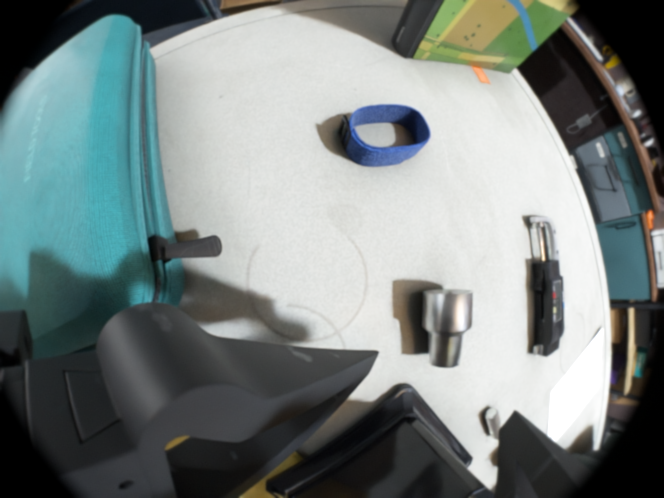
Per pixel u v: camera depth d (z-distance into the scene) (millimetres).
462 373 133
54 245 51
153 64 116
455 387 131
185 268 121
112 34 66
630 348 605
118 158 69
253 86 140
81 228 54
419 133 138
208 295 121
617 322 752
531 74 1035
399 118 141
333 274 131
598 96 641
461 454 118
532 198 159
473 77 169
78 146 56
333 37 154
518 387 137
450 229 143
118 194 67
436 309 112
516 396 136
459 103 160
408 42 143
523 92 182
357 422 118
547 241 156
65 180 54
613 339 784
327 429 119
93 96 60
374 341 129
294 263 129
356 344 127
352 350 68
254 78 141
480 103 164
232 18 148
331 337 126
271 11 153
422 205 142
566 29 382
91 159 59
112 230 62
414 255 137
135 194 76
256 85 140
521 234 152
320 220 133
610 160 519
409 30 133
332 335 127
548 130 181
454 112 157
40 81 53
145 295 72
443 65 165
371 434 111
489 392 133
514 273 146
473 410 130
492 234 147
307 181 135
